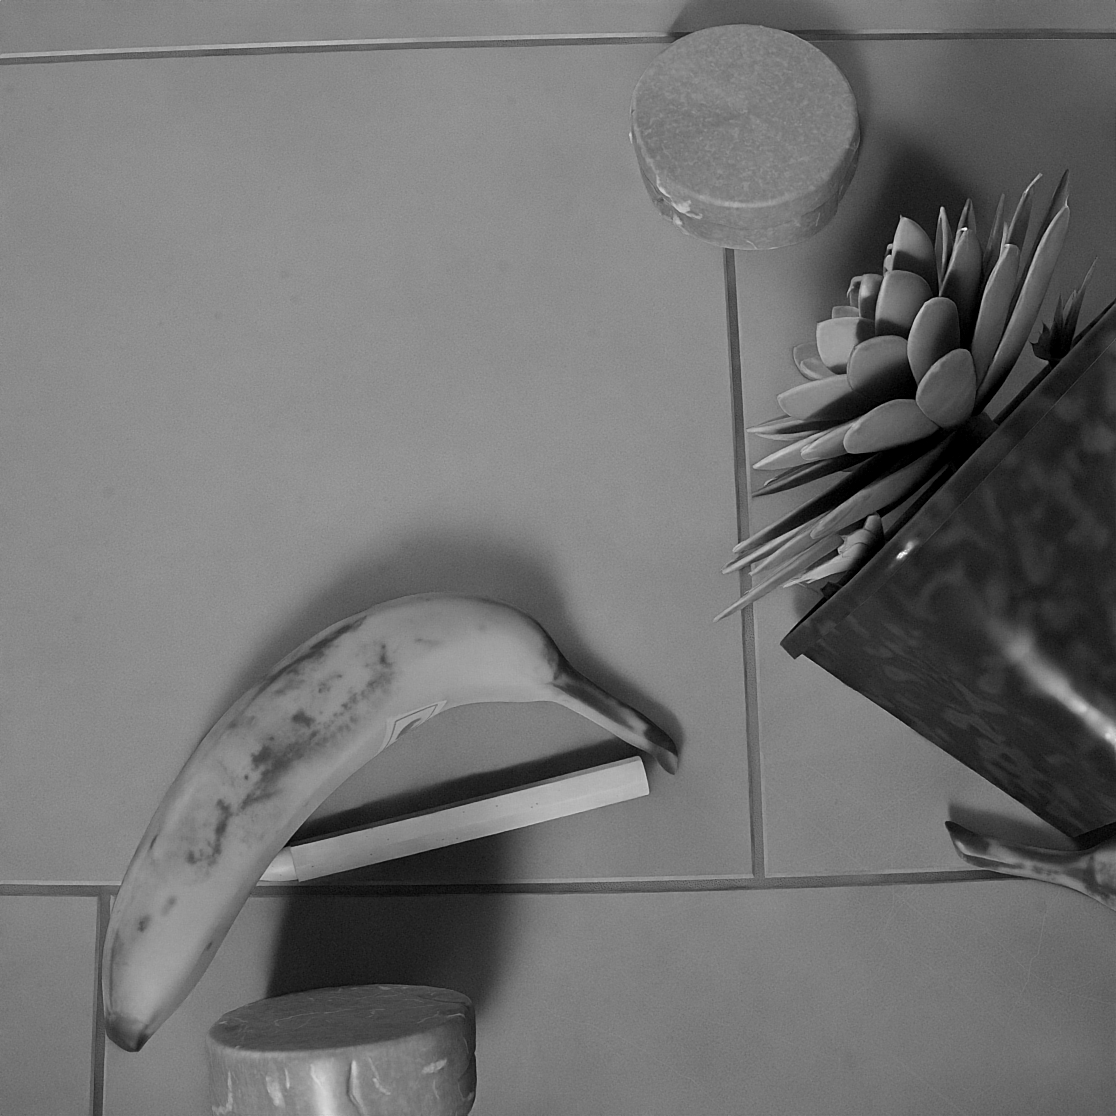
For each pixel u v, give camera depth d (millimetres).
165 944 680
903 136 825
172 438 789
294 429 789
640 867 722
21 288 816
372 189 825
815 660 720
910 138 825
